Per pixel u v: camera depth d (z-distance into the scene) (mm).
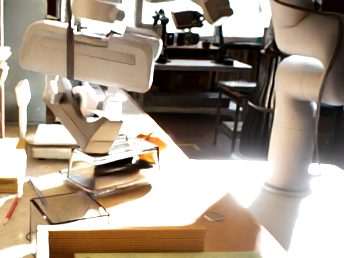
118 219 725
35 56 692
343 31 910
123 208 764
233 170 1232
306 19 951
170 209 766
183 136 4339
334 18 911
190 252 521
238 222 727
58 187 842
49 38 685
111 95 706
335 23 907
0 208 750
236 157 3030
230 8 361
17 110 1228
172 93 5045
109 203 781
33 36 679
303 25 950
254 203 1031
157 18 5056
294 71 1030
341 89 956
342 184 1160
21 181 836
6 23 1167
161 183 876
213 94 5066
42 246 472
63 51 686
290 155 1069
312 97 1011
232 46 6219
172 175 919
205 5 362
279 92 1067
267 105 2832
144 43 672
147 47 672
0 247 633
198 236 522
